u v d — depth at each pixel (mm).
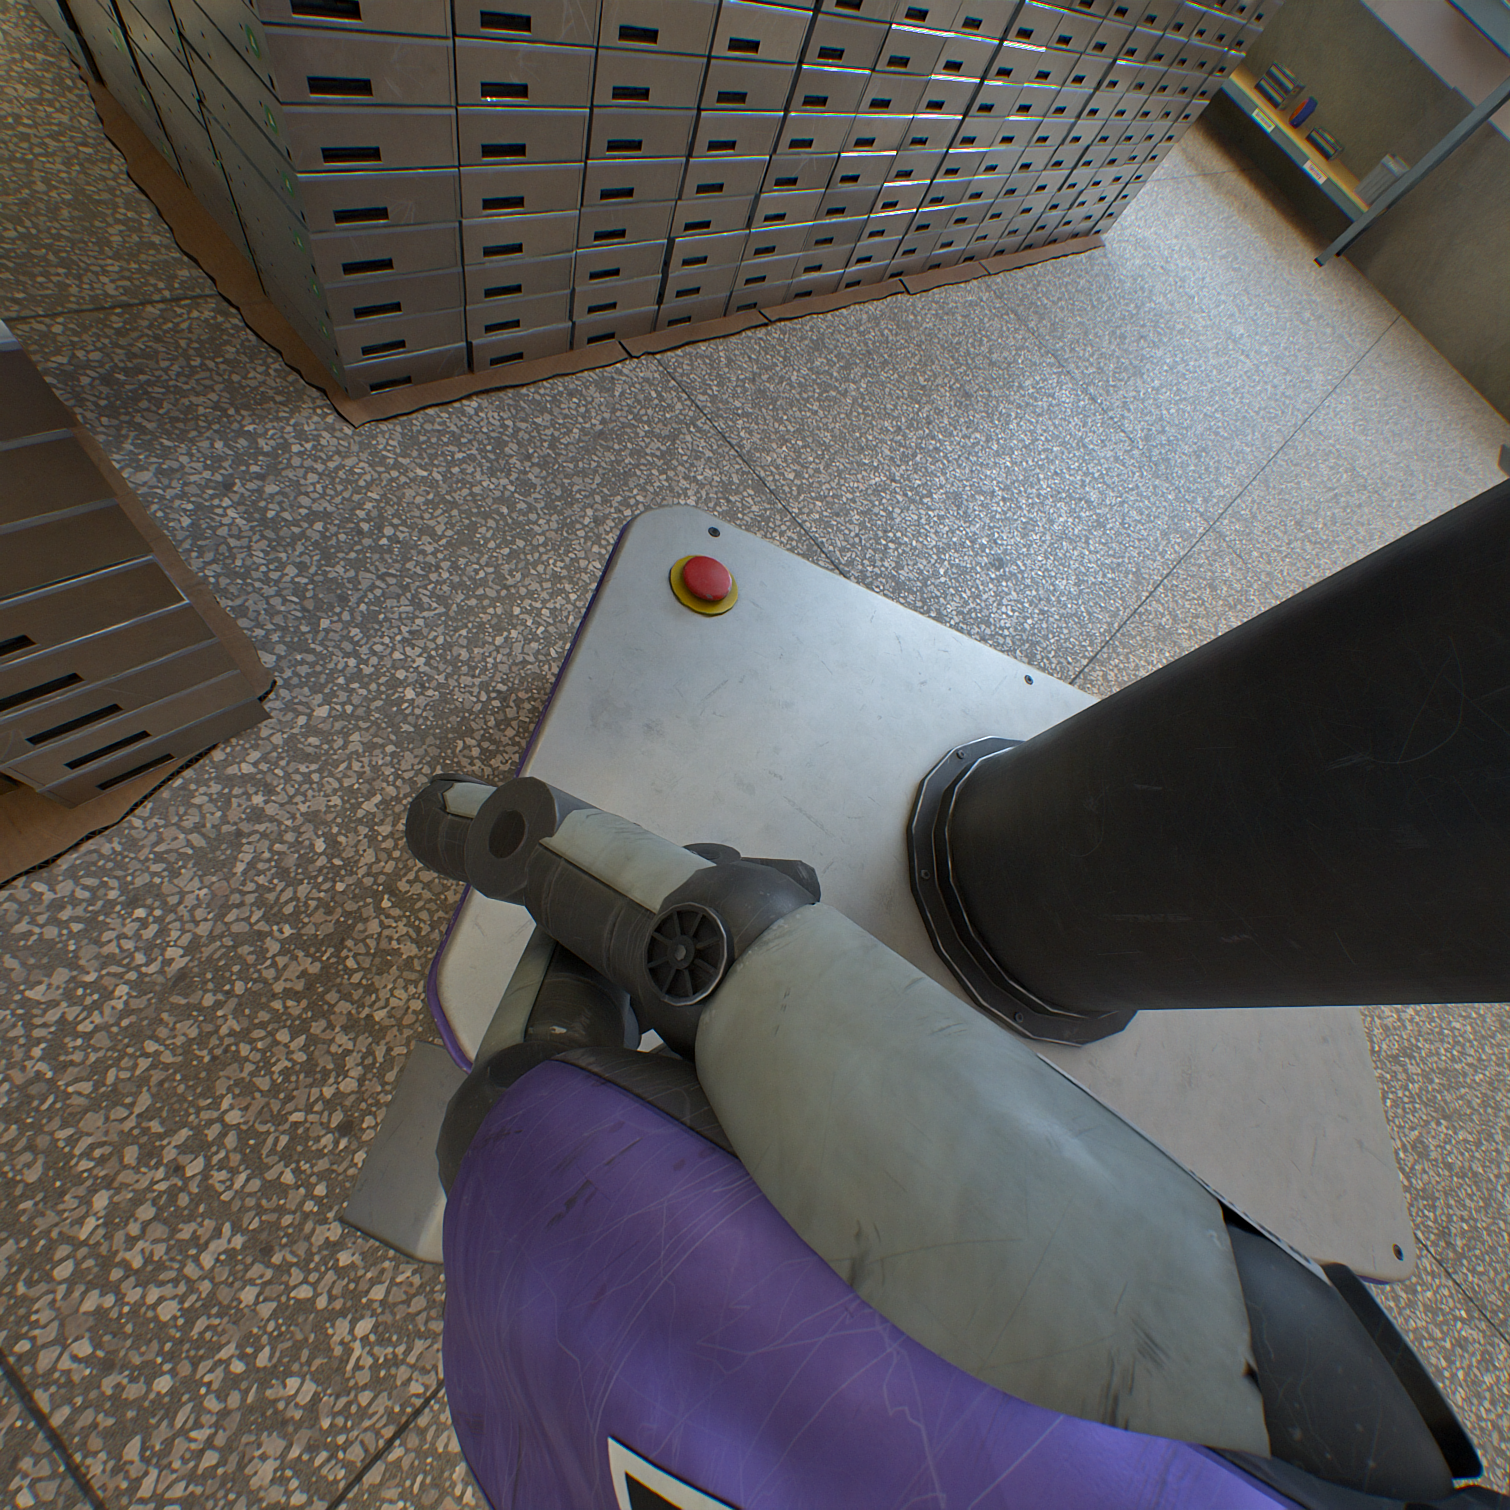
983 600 942
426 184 547
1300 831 202
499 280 665
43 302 593
